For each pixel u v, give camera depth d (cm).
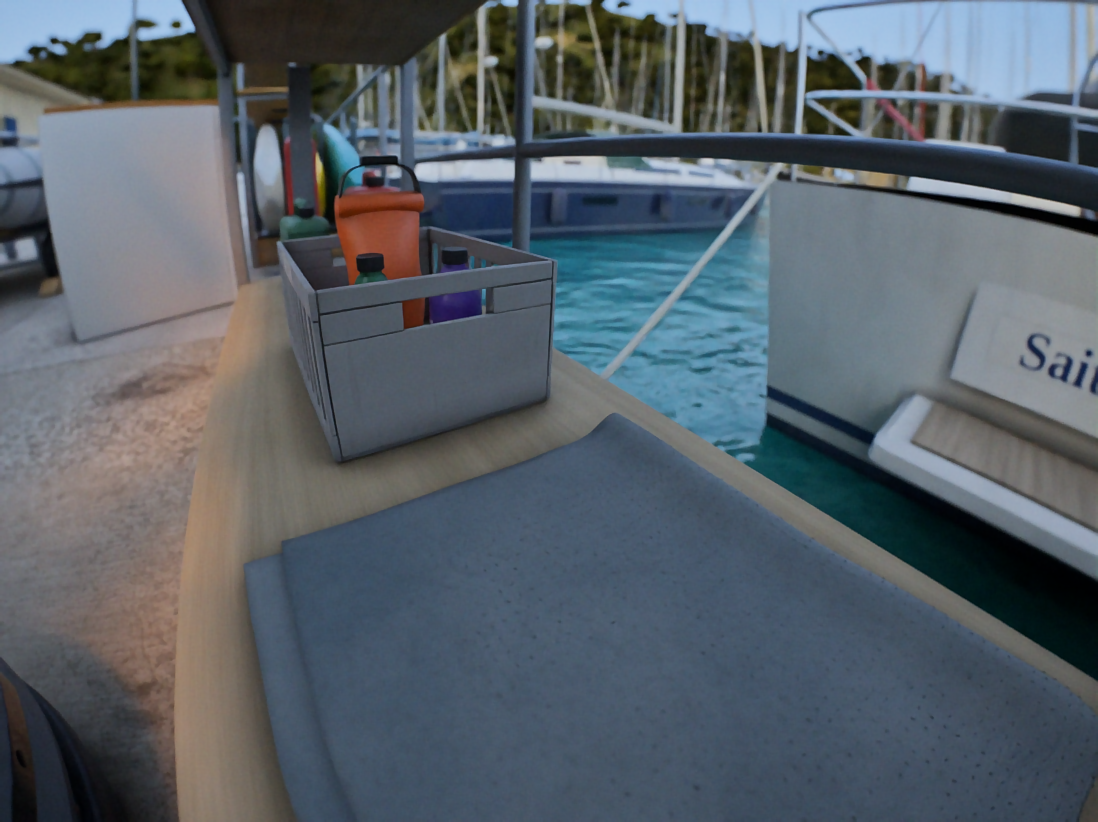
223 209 146.0
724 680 21.7
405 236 64.9
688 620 26.4
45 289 169.1
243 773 16.3
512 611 27.8
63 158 97.6
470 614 27.5
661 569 31.0
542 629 26.4
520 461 47.9
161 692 29.8
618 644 25.1
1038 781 8.0
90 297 114.3
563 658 24.3
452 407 52.1
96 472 59.5
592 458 44.8
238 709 20.1
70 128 96.7
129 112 110.3
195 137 130.8
